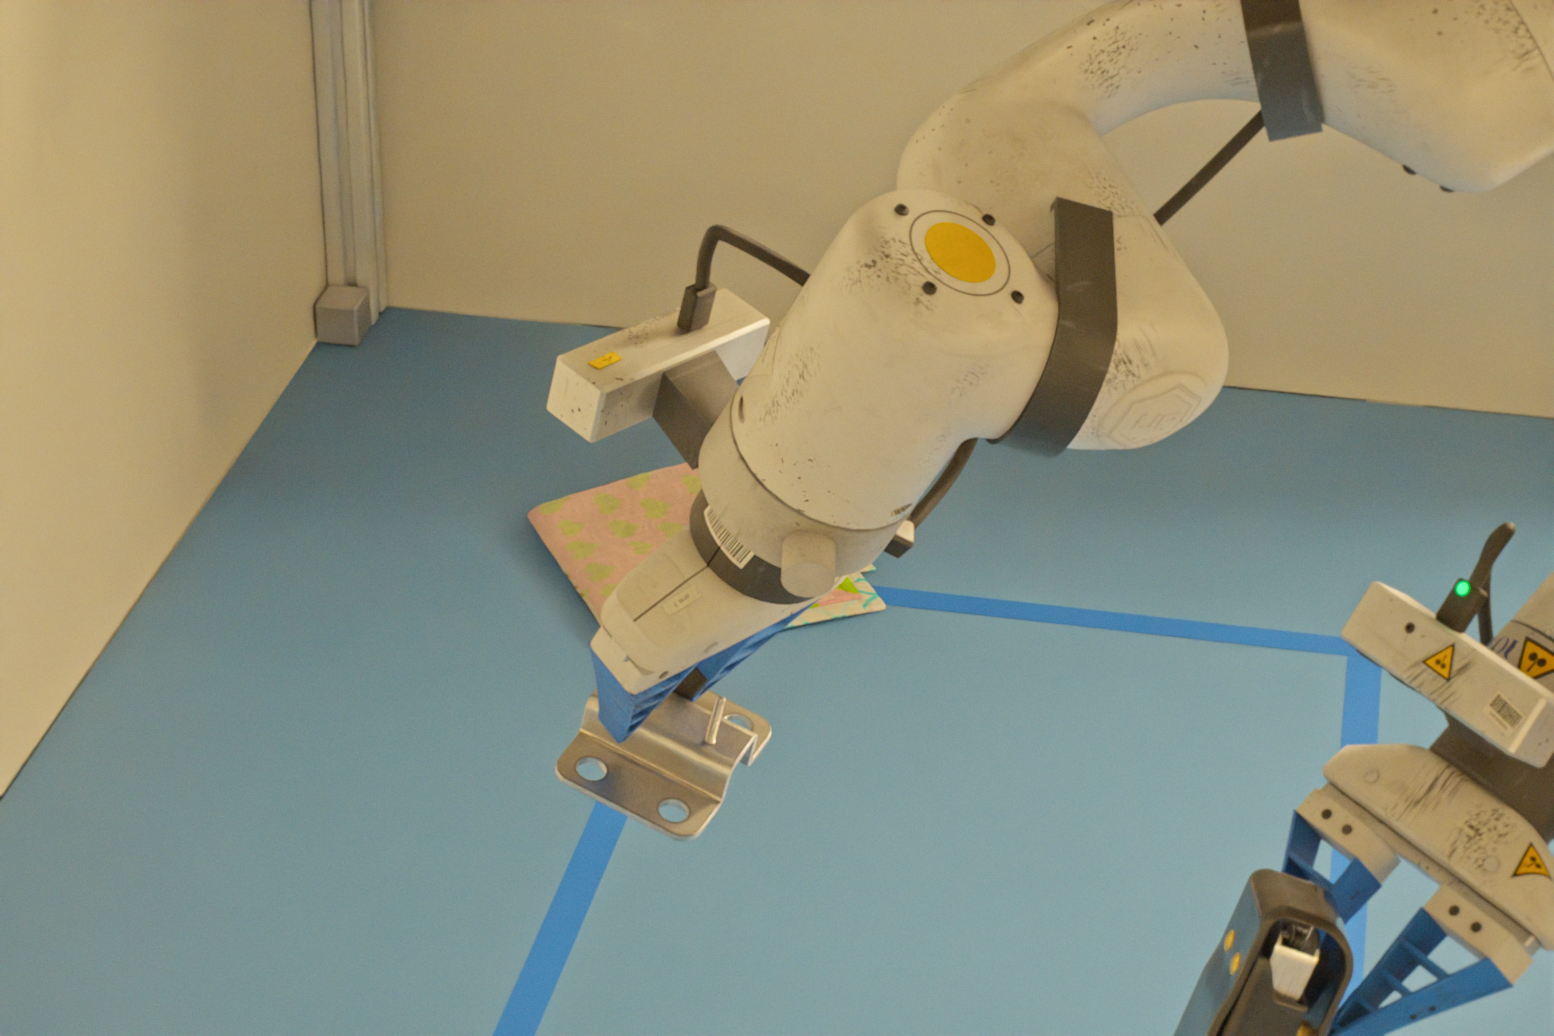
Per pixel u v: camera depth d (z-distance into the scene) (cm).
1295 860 127.6
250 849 158.0
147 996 148.1
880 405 109.6
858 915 154.1
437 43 199.5
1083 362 110.1
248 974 149.6
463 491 188.5
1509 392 197.7
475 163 203.0
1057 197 113.1
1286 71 115.2
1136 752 166.2
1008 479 190.5
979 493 189.1
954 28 192.9
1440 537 185.4
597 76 198.6
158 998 148.0
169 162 175.7
